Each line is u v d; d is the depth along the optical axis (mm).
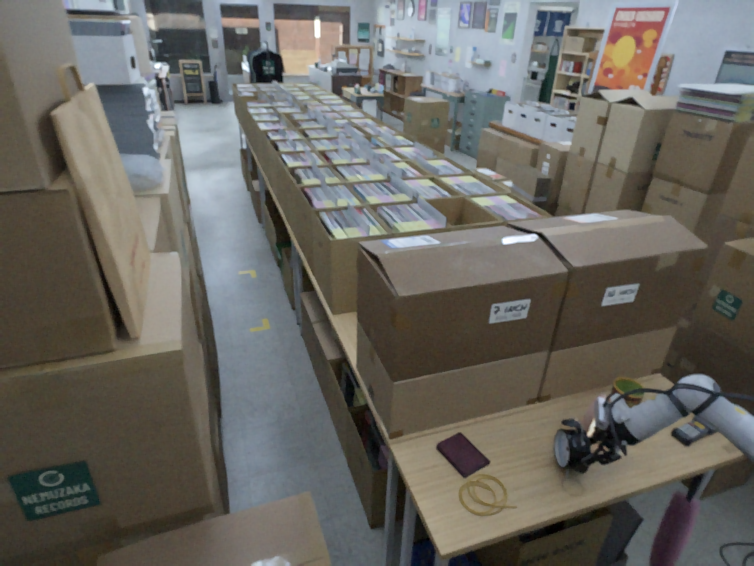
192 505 791
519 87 6685
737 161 2351
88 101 673
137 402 666
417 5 9199
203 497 791
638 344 1567
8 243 539
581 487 1263
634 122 2607
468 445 1353
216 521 791
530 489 1253
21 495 672
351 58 10511
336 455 2272
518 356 1403
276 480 2140
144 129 1262
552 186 3261
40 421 631
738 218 2075
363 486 1963
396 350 1236
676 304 1533
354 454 2047
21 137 493
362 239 1838
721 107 2281
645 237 1452
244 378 2734
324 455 2270
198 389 868
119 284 626
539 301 1323
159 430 700
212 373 2327
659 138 2650
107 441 679
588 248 1375
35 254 554
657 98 2627
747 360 1836
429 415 1395
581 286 1349
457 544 1115
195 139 7855
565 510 1202
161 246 1046
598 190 2919
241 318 3272
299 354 2942
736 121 2242
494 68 7108
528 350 1403
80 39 1107
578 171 3043
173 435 712
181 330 692
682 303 1540
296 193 2386
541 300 1324
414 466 1307
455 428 1442
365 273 1393
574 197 3107
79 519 727
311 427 2422
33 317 586
